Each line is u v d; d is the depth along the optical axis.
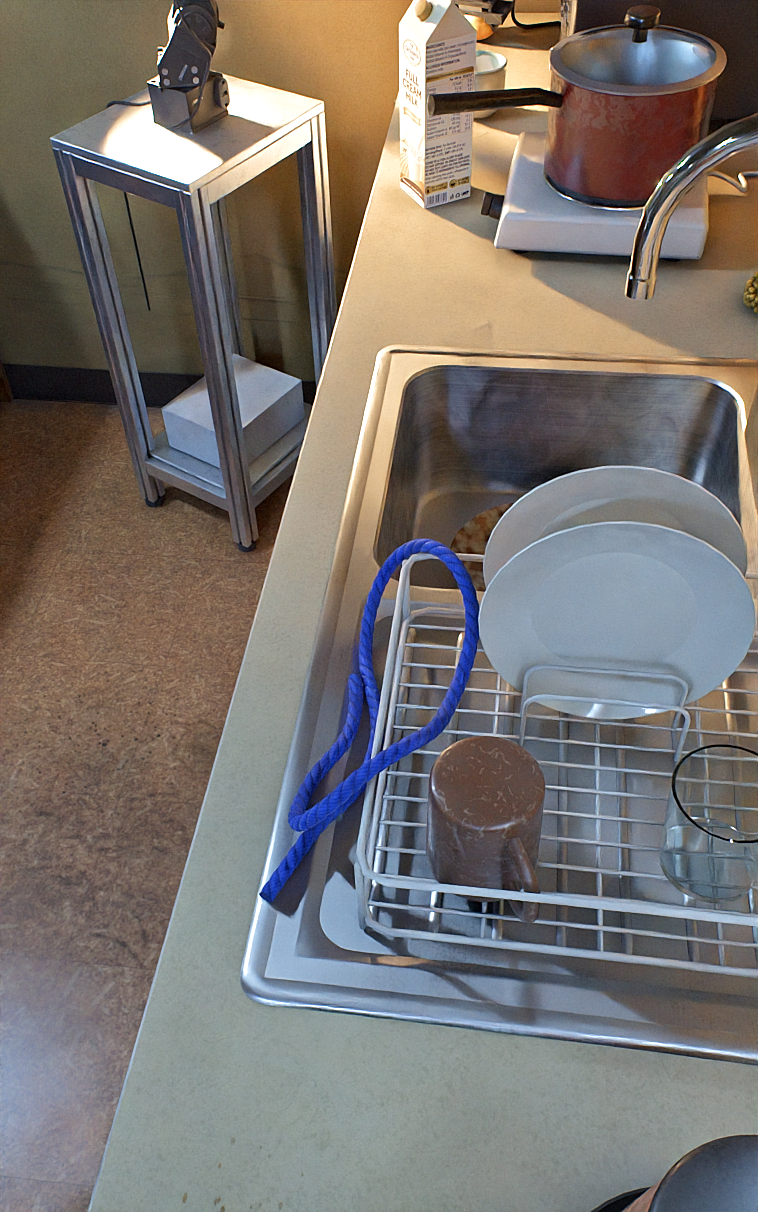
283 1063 0.717
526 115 1.691
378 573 0.955
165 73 1.812
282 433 2.376
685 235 1.338
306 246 2.130
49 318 2.579
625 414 1.259
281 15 2.029
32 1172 1.524
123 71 2.141
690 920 0.778
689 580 0.791
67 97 2.192
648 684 0.860
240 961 0.765
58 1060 1.625
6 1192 1.509
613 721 0.902
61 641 2.193
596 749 0.863
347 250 2.350
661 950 0.766
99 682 2.117
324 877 0.812
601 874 0.789
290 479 2.516
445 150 1.458
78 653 2.170
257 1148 0.683
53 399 2.750
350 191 2.254
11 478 2.548
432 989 0.745
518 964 0.762
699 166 0.862
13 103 2.217
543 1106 0.694
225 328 1.969
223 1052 0.723
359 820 0.845
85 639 2.195
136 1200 0.666
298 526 1.072
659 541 0.761
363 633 0.955
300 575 1.025
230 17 2.044
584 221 1.349
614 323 1.297
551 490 0.813
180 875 1.825
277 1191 0.666
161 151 1.828
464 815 0.714
